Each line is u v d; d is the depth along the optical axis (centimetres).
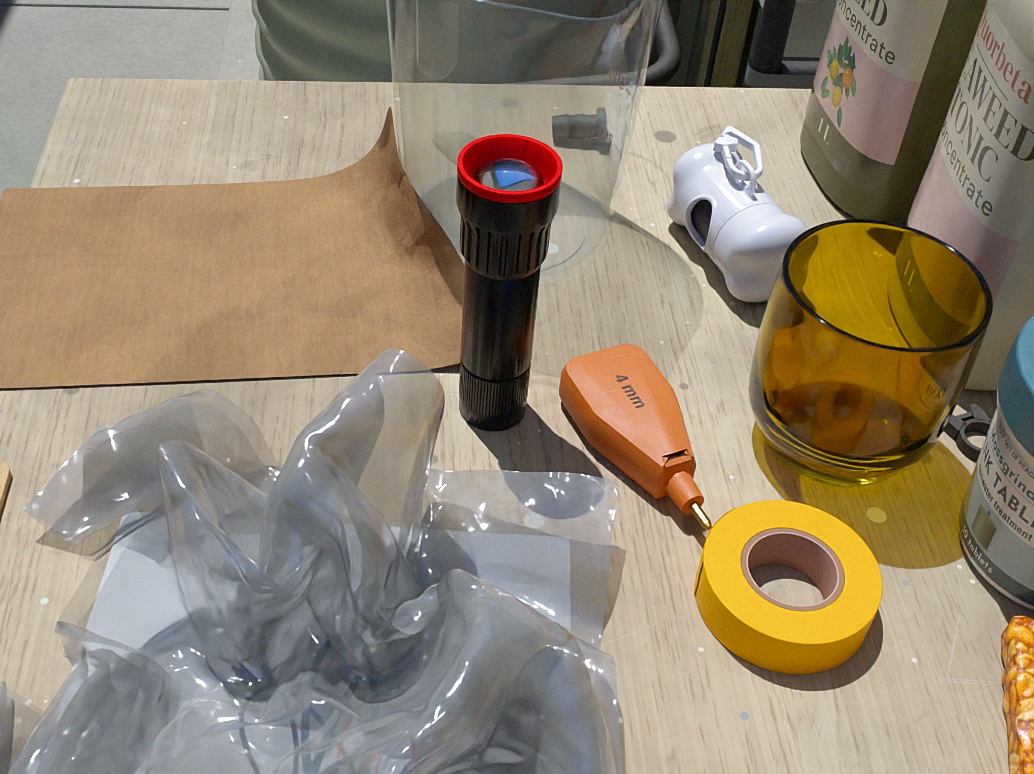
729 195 56.1
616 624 43.7
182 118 65.2
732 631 42.5
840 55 60.2
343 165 63.0
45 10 244.2
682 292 57.2
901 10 54.7
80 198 59.4
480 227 42.6
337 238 58.4
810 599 45.0
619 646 43.1
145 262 56.4
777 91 70.7
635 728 40.8
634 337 54.8
